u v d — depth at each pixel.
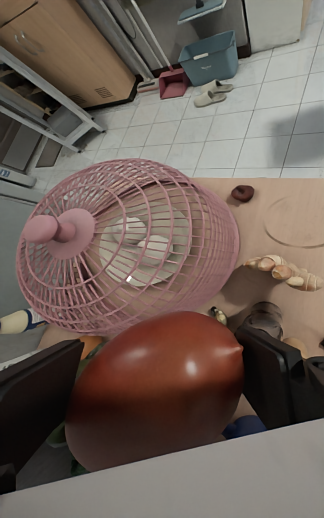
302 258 0.227
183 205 0.311
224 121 1.254
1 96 1.431
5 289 0.526
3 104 1.828
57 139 1.602
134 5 1.064
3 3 1.052
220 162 1.183
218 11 1.105
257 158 1.096
